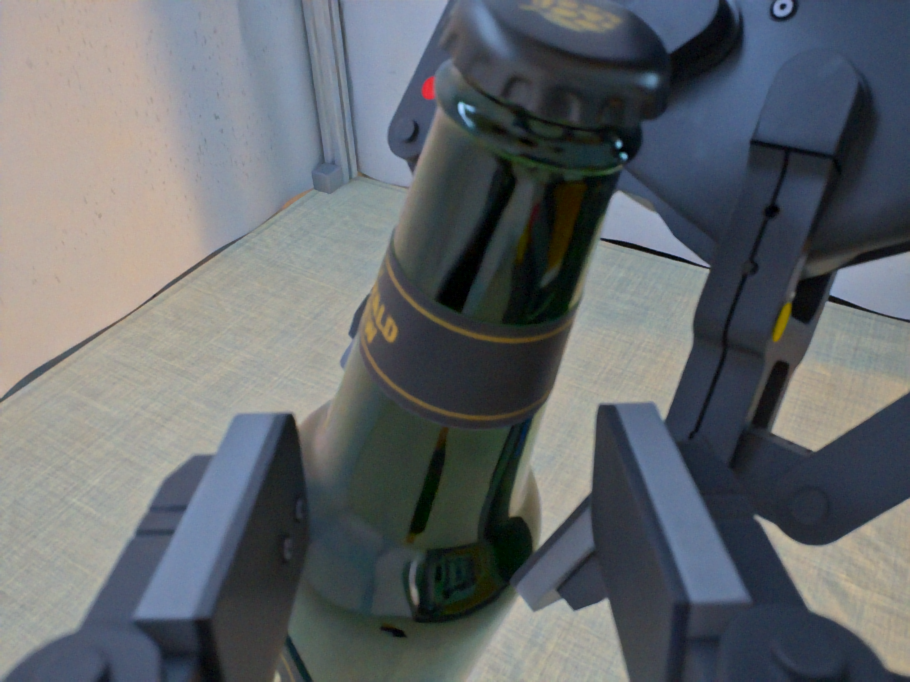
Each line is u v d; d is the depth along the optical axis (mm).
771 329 115
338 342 749
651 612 73
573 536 136
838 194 117
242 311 789
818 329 755
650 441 87
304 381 705
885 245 118
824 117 111
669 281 821
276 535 88
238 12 799
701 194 128
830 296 1092
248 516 77
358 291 814
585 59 82
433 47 161
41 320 711
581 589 138
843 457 113
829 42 119
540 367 113
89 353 740
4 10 593
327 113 951
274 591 86
